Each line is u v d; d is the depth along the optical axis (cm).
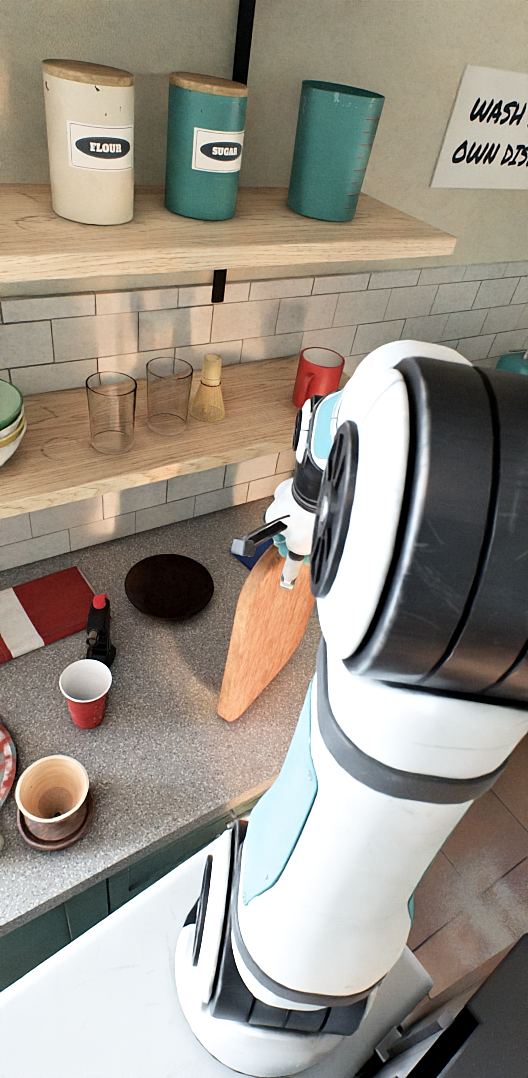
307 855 26.6
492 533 14.8
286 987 31.2
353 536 16.5
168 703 108.4
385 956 29.5
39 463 90.4
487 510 14.7
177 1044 45.0
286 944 29.2
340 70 99.0
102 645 109.3
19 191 80.7
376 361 29.2
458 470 14.8
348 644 17.4
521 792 206.9
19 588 121.7
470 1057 36.7
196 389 113.5
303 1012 37.2
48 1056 43.5
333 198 90.2
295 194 91.8
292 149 103.1
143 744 102.0
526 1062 37.0
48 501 86.8
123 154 71.7
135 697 108.3
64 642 114.6
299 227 87.9
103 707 100.7
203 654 117.4
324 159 86.7
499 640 15.7
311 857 26.4
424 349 29.1
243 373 121.0
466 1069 36.3
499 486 14.8
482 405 15.7
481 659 16.2
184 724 105.8
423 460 14.9
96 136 68.8
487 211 136.8
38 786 88.0
